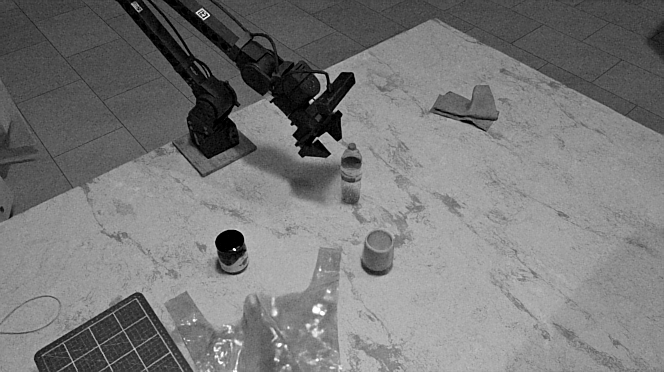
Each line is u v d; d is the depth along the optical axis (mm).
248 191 1243
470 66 1626
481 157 1332
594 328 996
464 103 1471
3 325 992
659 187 1261
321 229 1162
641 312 1021
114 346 960
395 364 943
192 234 1150
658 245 1137
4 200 2206
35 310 1015
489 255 1115
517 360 950
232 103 1239
